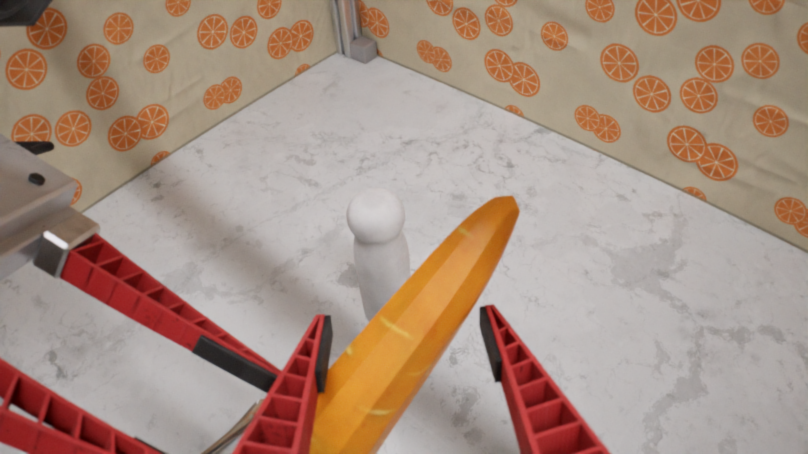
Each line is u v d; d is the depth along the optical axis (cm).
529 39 64.3
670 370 47.2
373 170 66.7
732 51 49.1
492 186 64.0
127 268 20.6
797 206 53.0
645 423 44.1
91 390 48.2
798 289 51.9
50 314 54.2
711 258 55.3
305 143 70.8
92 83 58.3
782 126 49.7
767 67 47.6
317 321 18.9
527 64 66.6
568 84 64.3
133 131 65.0
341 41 83.6
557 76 64.7
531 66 66.4
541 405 14.1
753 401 44.5
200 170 68.4
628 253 56.4
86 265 19.0
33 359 50.5
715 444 42.3
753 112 51.0
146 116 65.5
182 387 48.4
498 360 16.4
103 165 63.8
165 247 60.0
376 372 17.0
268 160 69.0
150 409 46.9
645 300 52.4
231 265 57.9
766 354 47.4
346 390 17.0
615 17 55.4
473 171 65.8
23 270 58.5
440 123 72.2
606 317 51.4
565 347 49.6
